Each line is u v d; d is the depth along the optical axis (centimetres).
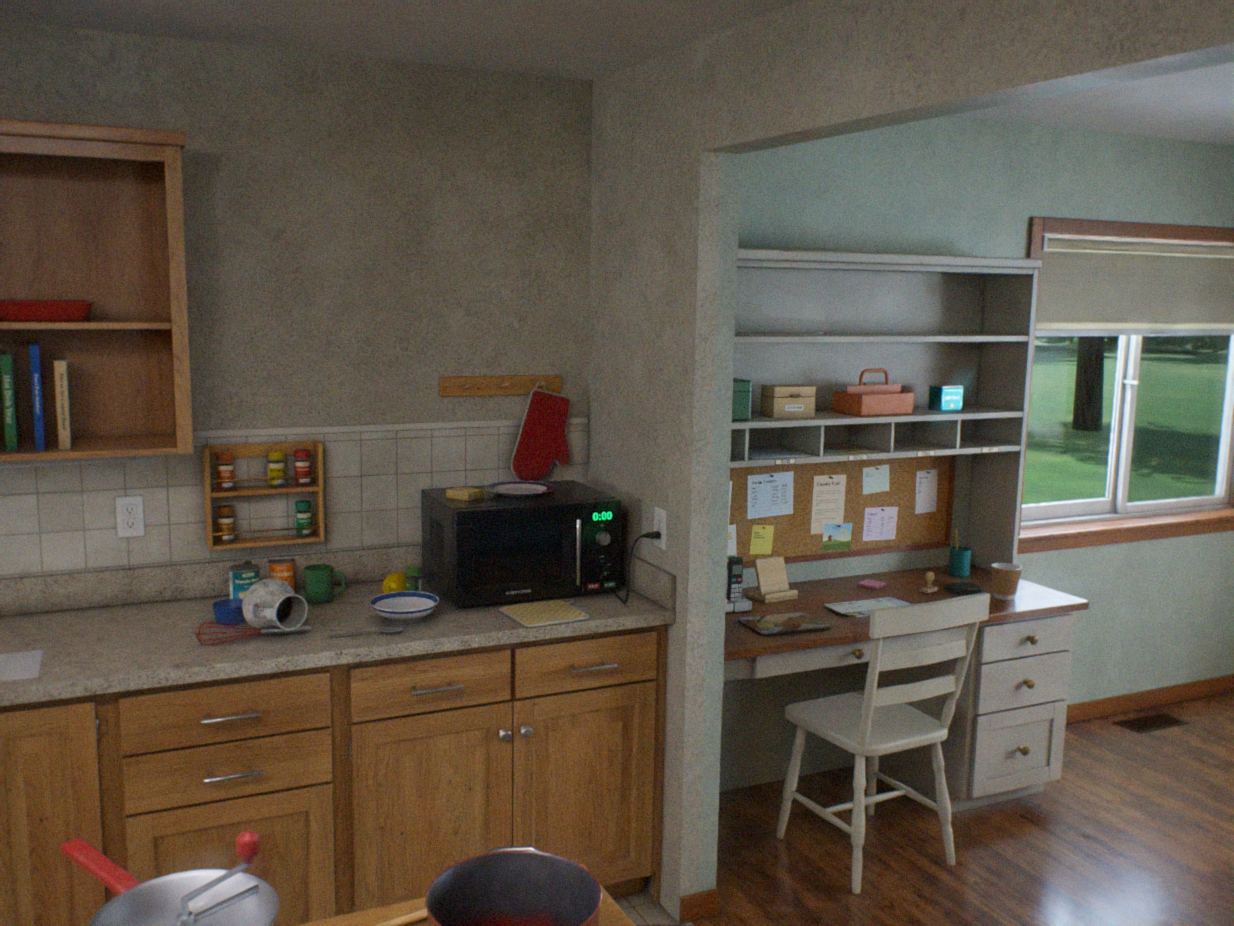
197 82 303.5
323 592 317.4
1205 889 349.5
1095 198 445.6
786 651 340.2
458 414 348.2
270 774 278.4
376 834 292.7
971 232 422.1
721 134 282.6
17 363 294.7
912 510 428.4
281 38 297.7
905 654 335.2
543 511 318.7
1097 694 488.6
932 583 412.3
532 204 348.2
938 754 358.3
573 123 349.9
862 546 420.8
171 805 269.4
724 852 367.1
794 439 391.4
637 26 276.8
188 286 310.1
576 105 349.5
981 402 432.1
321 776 284.0
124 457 286.5
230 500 322.5
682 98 299.7
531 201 348.0
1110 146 444.9
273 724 276.9
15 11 272.6
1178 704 507.5
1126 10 172.9
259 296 318.4
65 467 303.2
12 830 256.0
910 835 380.8
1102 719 488.0
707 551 311.3
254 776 276.8
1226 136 448.2
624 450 343.1
